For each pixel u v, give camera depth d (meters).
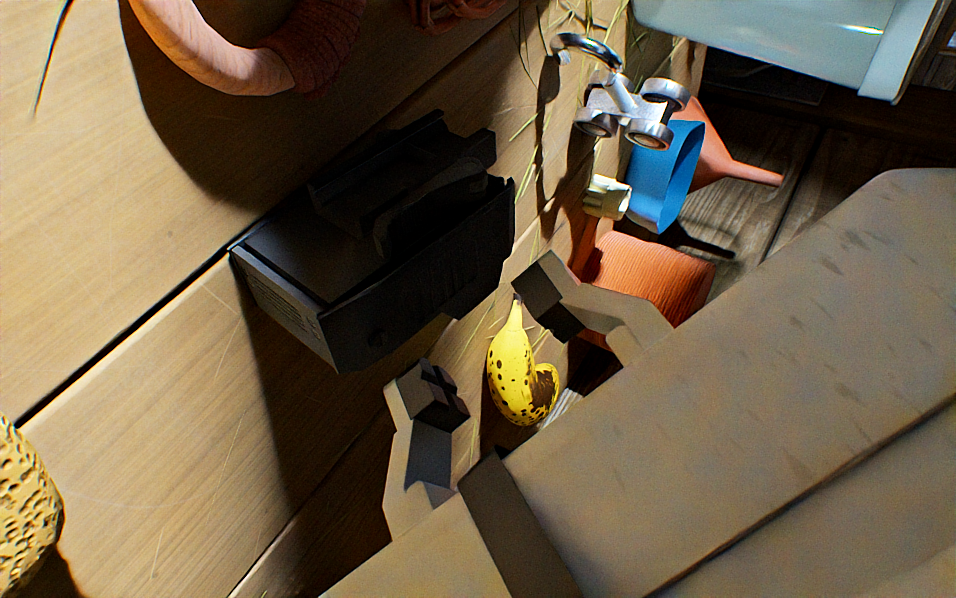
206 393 0.202
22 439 0.118
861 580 0.088
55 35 0.127
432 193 0.184
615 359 0.663
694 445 0.107
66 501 0.171
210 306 0.190
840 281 0.105
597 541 0.109
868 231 0.106
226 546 0.242
